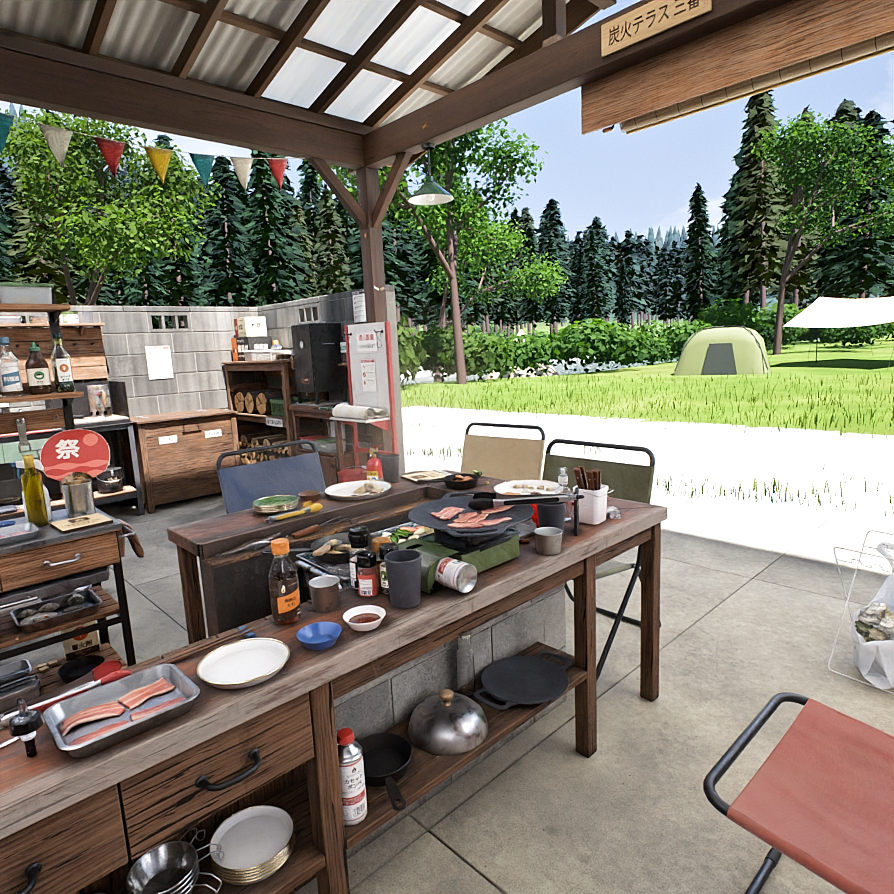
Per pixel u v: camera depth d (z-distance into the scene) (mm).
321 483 3143
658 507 2078
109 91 3183
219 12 3021
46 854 869
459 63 4052
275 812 1293
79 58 3075
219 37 3359
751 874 1465
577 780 1805
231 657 1181
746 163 41893
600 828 1625
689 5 2563
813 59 2414
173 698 1048
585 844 1576
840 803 1152
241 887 1155
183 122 3448
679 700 2175
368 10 3412
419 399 15125
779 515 4274
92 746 908
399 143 4012
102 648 2530
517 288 32282
